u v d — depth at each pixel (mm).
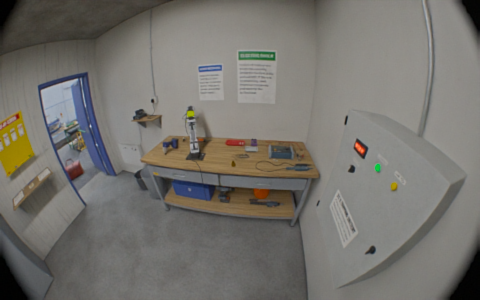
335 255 433
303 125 1673
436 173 108
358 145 431
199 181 1417
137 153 2135
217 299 834
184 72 1584
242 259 1245
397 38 281
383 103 476
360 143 420
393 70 369
